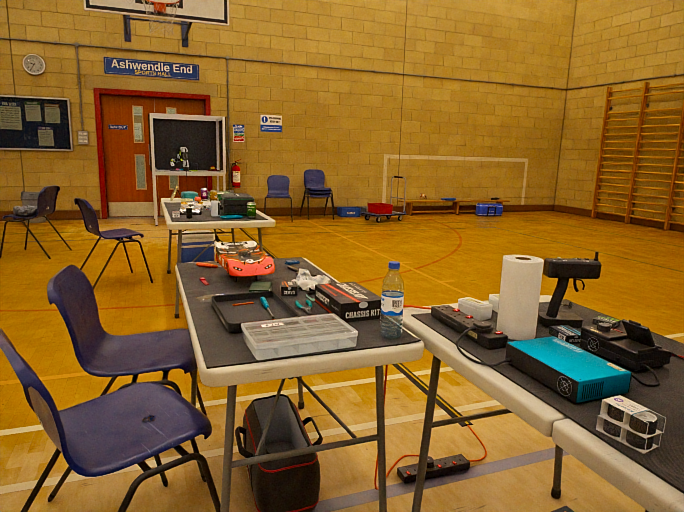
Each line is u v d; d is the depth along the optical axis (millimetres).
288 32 9192
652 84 9659
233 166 9210
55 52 7987
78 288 1983
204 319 1539
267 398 2120
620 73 10300
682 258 6717
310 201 9980
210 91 8921
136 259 5702
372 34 9757
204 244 5520
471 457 2153
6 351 1164
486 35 10628
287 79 9353
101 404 1596
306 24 9277
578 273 1534
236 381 1219
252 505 1823
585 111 11170
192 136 8776
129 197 8955
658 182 9642
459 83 10627
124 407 1585
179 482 1936
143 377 2805
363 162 10214
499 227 9117
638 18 9863
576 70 11348
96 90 8282
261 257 1970
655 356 1250
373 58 9856
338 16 9455
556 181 12064
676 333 3777
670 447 923
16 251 5931
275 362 1254
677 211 9318
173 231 7651
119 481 1930
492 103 11006
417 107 10394
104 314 3825
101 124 8503
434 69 10361
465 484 1975
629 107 10145
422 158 10668
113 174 8790
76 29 8026
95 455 1345
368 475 2013
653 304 4524
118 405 1594
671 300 4671
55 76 8052
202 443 2197
